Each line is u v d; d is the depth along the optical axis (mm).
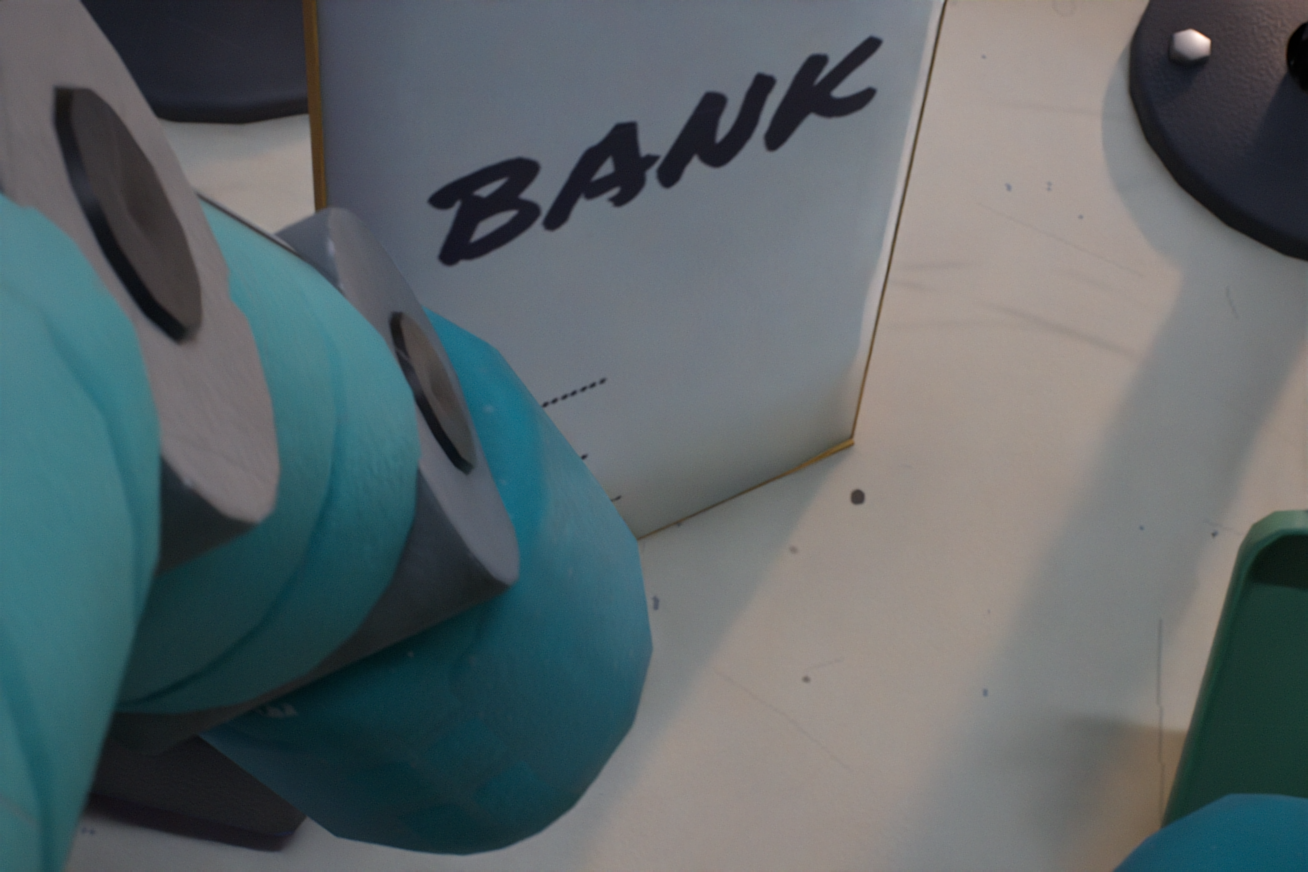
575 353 347
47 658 57
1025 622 400
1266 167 448
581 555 134
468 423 125
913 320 432
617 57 303
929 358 428
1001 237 444
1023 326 433
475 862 372
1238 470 419
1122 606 403
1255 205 445
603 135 313
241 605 97
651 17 300
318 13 277
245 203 437
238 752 130
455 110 296
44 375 64
